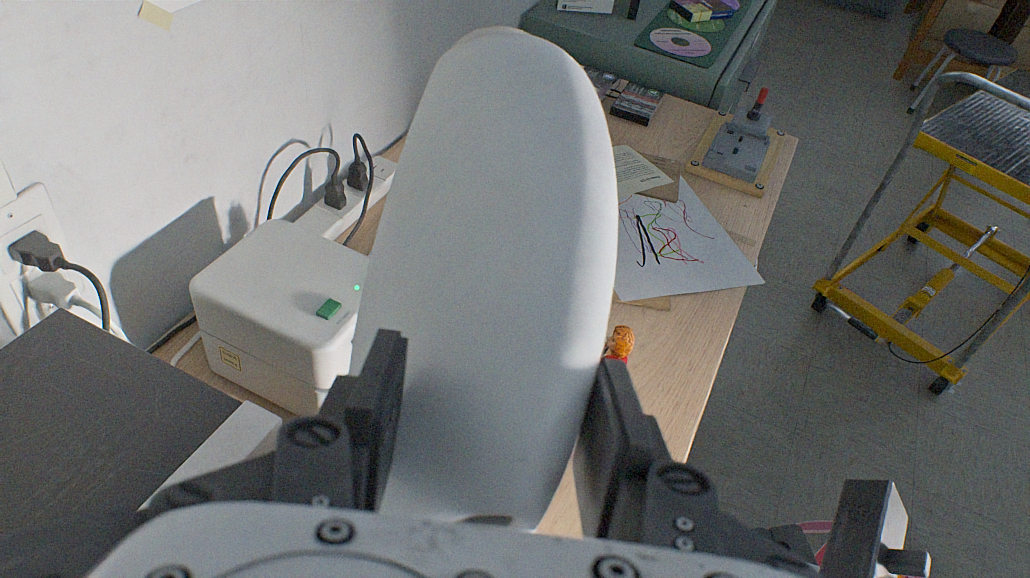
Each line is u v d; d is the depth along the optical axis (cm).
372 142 103.4
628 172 108.4
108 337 51.3
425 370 16.8
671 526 11.3
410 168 22.7
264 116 79.0
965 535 170.4
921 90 348.2
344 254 70.4
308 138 88.4
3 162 53.6
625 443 13.4
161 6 60.7
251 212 83.8
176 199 71.7
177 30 63.5
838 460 181.7
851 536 36.9
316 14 80.3
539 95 20.3
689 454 177.3
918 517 172.4
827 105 324.2
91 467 44.1
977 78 148.2
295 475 11.1
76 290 58.8
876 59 368.8
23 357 49.2
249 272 67.0
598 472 14.5
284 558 8.3
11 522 41.1
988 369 212.5
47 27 52.5
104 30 56.9
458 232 18.3
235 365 69.5
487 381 15.5
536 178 18.0
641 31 136.1
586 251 16.6
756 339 209.6
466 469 14.9
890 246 251.4
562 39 134.8
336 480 11.2
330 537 8.7
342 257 70.0
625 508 12.9
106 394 47.9
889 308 227.1
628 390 15.1
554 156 18.4
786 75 341.6
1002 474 184.9
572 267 16.3
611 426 13.9
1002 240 262.8
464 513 14.8
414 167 22.4
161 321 76.9
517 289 16.2
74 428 45.8
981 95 197.9
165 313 77.0
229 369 70.7
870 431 189.8
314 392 65.8
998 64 302.0
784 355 206.2
